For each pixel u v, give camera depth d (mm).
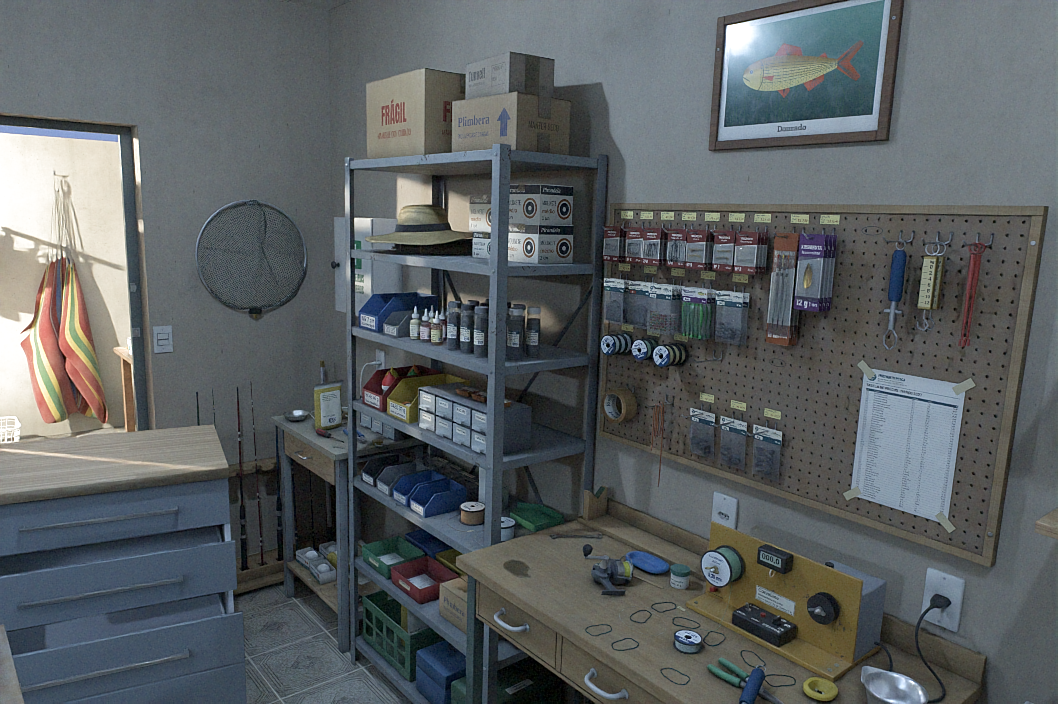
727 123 1912
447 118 2377
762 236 1813
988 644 1552
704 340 2012
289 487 3427
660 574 1989
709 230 1912
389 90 2489
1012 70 1428
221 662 2474
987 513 1511
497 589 1919
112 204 5880
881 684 1477
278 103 3472
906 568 1670
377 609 2863
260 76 3403
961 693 1517
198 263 3360
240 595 3523
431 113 2340
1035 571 1474
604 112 2247
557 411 2535
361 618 3113
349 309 2752
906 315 1599
